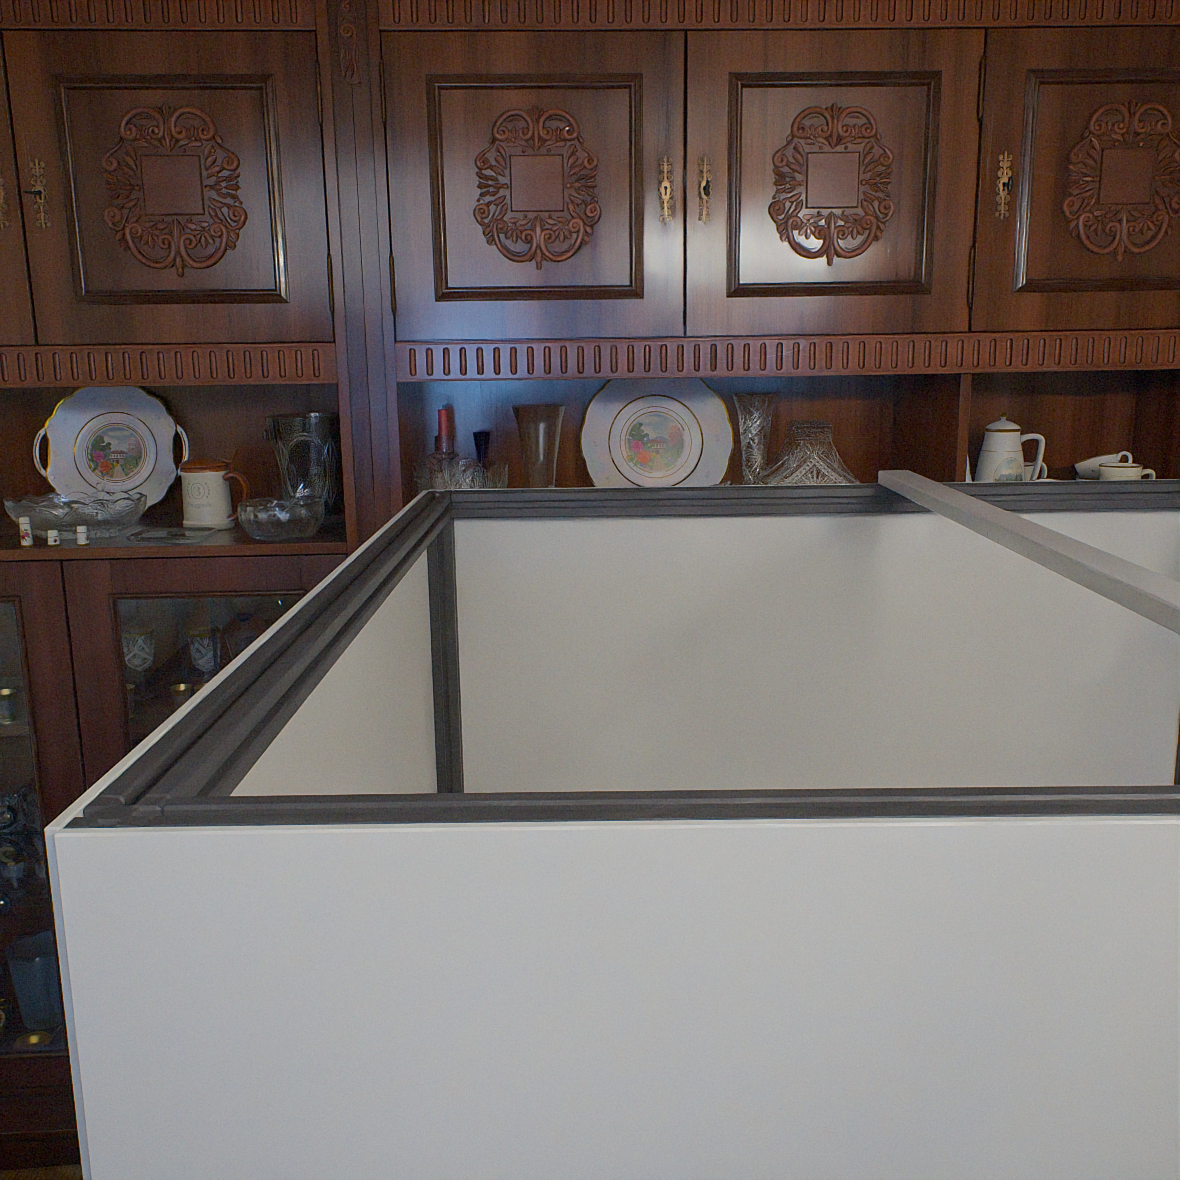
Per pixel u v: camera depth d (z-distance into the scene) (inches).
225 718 21.94
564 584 56.07
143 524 82.97
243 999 17.39
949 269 72.64
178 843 16.88
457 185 70.31
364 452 73.69
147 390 85.52
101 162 68.93
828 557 55.75
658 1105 17.72
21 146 68.80
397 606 46.29
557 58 69.12
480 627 56.52
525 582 56.06
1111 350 74.13
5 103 68.29
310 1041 17.52
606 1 68.61
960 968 17.24
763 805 17.76
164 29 67.86
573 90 69.52
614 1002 17.38
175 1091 17.70
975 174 71.55
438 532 49.82
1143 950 17.17
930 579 55.95
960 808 17.29
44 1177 77.18
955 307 73.13
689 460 87.09
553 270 71.57
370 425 73.62
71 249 69.94
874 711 57.32
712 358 73.10
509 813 17.33
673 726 57.52
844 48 69.73
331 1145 17.88
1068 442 89.41
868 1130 17.80
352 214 70.75
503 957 17.23
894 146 71.00
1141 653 56.67
